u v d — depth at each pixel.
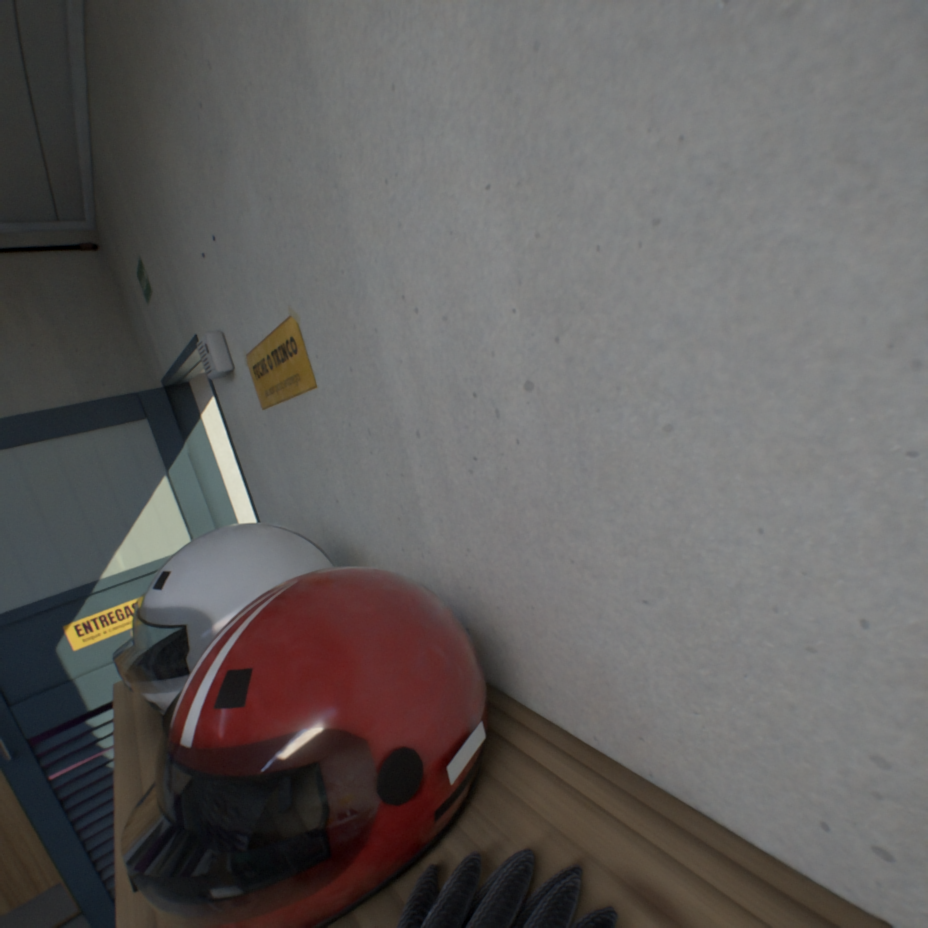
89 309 2.011
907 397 0.181
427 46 0.311
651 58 0.213
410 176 0.363
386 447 0.537
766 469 0.230
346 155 0.420
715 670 0.288
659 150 0.222
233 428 1.128
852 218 0.178
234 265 0.751
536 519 0.375
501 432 0.375
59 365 1.963
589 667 0.381
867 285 0.180
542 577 0.392
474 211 0.324
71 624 1.734
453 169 0.327
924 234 0.165
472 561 0.470
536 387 0.331
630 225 0.244
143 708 0.623
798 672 0.248
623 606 0.332
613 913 0.274
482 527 0.438
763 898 0.274
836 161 0.176
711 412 0.242
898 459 0.189
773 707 0.266
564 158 0.261
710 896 0.282
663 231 0.232
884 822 0.237
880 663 0.217
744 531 0.248
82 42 1.072
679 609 0.295
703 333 0.233
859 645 0.221
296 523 0.948
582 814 0.349
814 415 0.207
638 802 0.348
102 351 2.043
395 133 0.361
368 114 0.379
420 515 0.525
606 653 0.360
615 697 0.368
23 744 1.675
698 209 0.217
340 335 0.539
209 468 1.979
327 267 0.513
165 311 1.349
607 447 0.300
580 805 0.357
